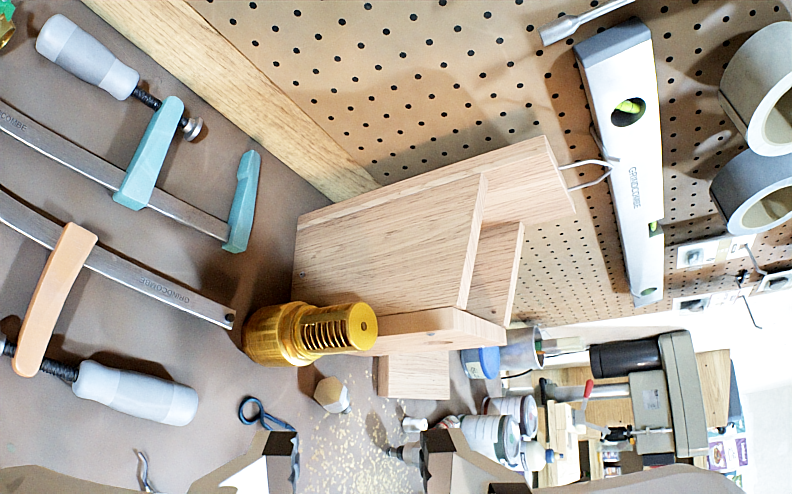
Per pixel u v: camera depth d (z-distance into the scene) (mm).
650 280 614
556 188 369
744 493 76
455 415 707
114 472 234
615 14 264
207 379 321
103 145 279
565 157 411
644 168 378
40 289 206
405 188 384
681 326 1002
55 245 226
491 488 95
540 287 728
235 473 102
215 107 381
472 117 372
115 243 277
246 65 334
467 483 115
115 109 291
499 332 408
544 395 1152
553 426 972
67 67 246
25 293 212
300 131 408
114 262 261
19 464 172
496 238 448
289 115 388
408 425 552
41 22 231
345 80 342
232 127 401
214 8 280
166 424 280
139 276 276
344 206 423
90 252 247
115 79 272
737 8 236
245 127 406
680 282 674
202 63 332
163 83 335
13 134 205
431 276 337
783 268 600
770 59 218
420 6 276
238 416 338
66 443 211
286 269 430
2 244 202
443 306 322
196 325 324
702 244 495
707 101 321
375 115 378
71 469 208
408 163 439
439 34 296
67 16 253
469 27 289
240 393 346
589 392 1052
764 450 2153
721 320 950
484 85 337
